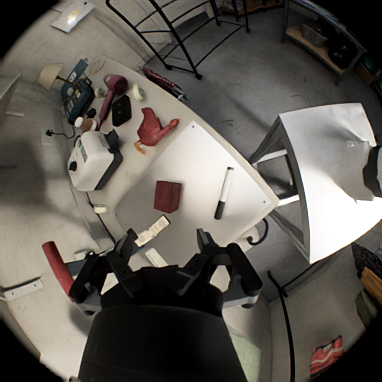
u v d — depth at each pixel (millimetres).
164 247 421
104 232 524
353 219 203
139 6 522
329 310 395
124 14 555
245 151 1161
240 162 350
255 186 327
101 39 733
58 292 215
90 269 87
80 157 373
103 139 421
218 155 353
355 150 163
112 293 68
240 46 1032
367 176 121
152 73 506
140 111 445
